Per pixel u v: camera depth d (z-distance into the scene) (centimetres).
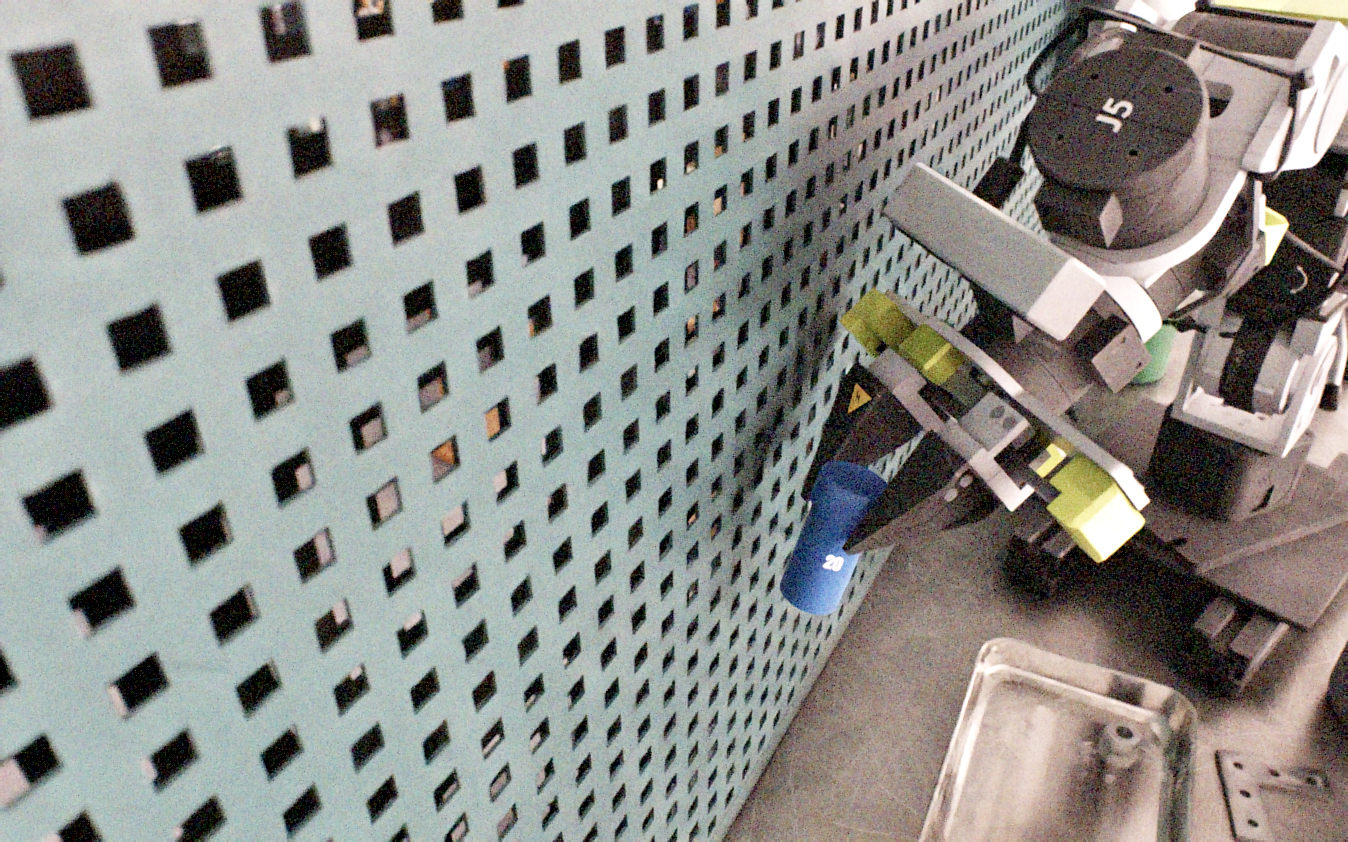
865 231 48.1
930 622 68.3
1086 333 37.2
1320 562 66.6
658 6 26.4
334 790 22.7
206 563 17.8
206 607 18.0
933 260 62.6
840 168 42.6
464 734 27.1
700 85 29.6
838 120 40.9
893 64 45.4
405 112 19.4
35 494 16.8
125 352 17.6
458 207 24.6
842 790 56.5
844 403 42.3
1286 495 70.1
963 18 54.3
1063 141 32.6
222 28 15.4
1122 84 32.3
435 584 24.2
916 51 48.1
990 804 54.3
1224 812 55.0
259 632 19.4
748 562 45.2
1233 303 62.7
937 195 36.3
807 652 59.6
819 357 46.7
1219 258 36.5
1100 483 33.7
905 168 51.6
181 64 17.2
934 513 37.4
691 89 33.6
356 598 21.7
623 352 29.6
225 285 19.2
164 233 15.4
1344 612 68.9
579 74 24.2
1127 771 56.1
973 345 38.4
